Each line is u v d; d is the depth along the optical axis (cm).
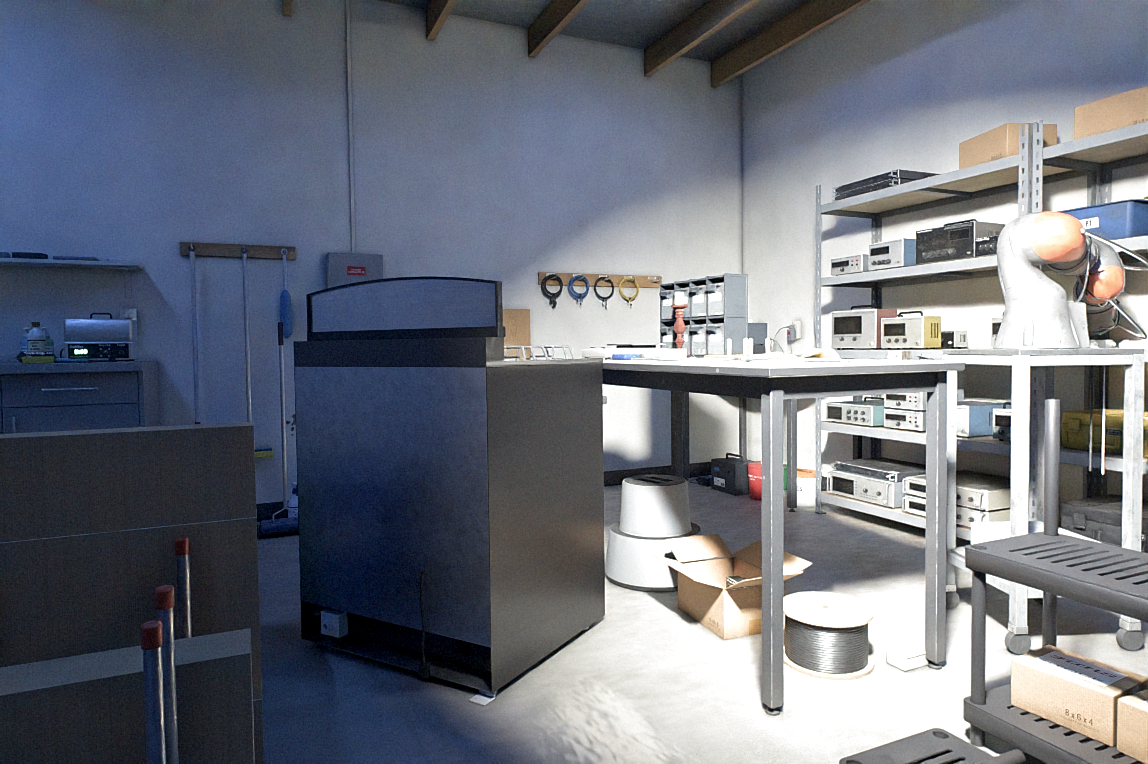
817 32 457.4
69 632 127.7
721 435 530.4
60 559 126.9
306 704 193.6
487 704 192.4
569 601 227.8
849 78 434.4
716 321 302.7
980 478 344.6
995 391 354.6
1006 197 346.8
